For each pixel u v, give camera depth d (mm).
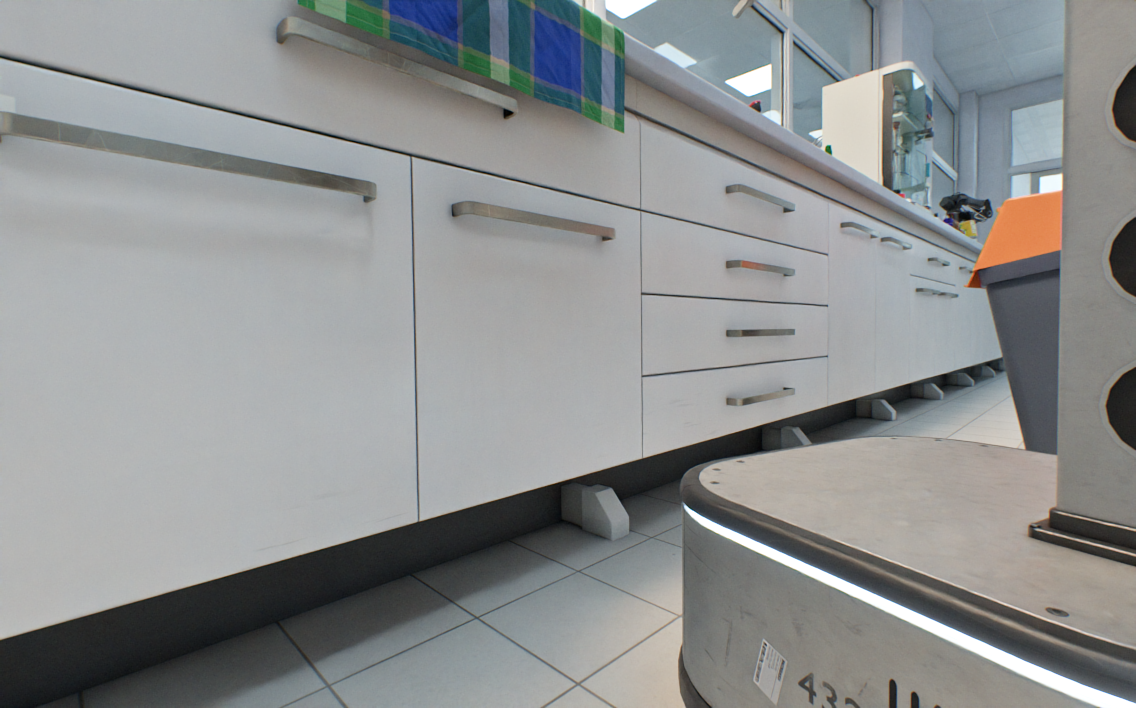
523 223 781
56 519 440
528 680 611
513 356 772
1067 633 242
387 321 638
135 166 472
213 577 518
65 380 443
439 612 762
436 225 682
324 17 582
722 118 1157
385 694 590
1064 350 340
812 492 450
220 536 522
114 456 465
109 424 463
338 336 598
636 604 778
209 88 510
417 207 663
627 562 919
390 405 642
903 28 4377
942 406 2673
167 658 655
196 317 505
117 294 465
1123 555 310
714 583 428
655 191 1003
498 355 753
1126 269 314
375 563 838
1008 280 1228
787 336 1414
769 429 1732
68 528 445
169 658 656
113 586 466
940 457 566
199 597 677
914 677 291
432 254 678
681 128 1073
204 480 512
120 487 468
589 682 606
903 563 313
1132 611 258
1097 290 325
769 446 1734
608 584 840
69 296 444
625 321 947
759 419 1310
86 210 450
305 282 573
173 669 638
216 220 515
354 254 609
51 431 438
